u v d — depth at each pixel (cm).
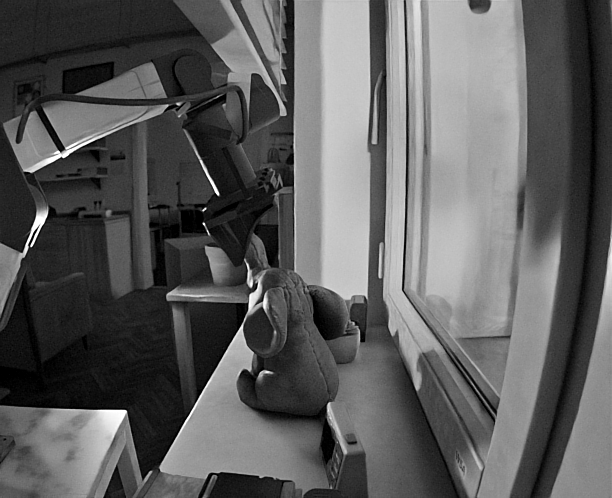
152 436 170.4
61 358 245.9
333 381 56.8
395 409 58.6
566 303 20.8
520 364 24.8
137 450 158.6
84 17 382.8
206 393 63.4
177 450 47.7
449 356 50.1
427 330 60.2
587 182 19.4
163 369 241.7
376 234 93.5
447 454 38.9
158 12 381.3
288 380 54.2
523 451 23.0
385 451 48.2
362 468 38.0
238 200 47.0
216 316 215.5
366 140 89.5
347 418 43.9
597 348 16.5
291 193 107.6
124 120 39.2
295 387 53.8
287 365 54.6
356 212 92.8
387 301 84.6
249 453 48.0
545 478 22.7
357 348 76.2
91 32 387.1
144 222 435.7
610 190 18.1
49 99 33.6
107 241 376.8
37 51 392.5
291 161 181.3
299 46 86.0
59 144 35.6
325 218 93.4
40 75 396.1
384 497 39.7
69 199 425.9
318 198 92.6
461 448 34.9
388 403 60.4
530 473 23.2
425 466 44.6
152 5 379.4
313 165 91.2
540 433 22.5
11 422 49.8
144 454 156.2
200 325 211.2
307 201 92.8
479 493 29.2
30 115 33.6
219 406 59.5
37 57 360.5
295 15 84.5
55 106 34.9
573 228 20.0
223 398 62.0
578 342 21.0
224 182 46.8
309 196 92.6
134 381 223.1
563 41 18.2
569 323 21.0
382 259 89.5
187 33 358.4
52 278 385.8
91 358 250.3
